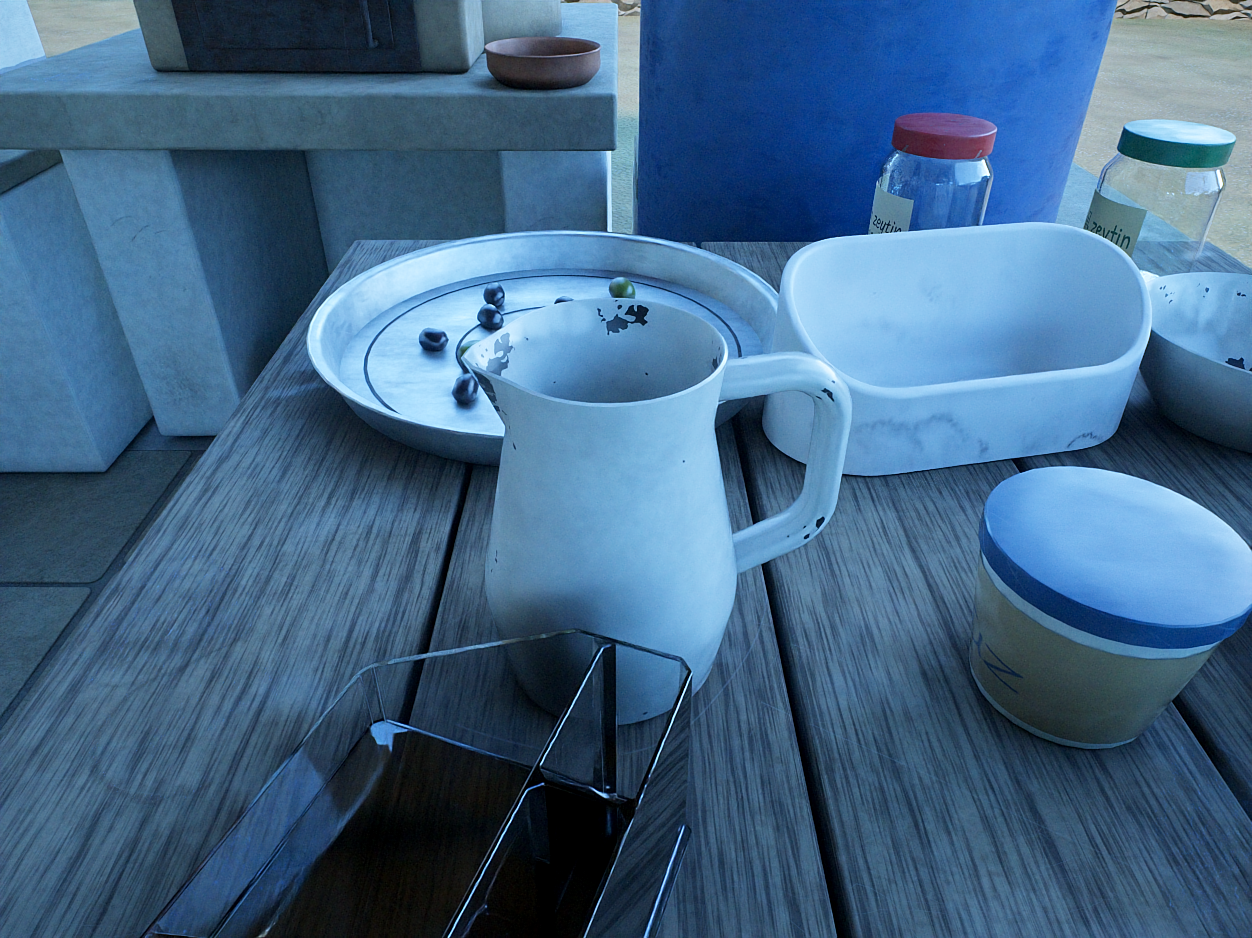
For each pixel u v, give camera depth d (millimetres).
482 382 276
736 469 475
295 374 561
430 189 2333
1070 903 277
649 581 290
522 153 1593
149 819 299
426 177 2315
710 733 330
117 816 300
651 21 863
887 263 501
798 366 298
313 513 441
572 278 684
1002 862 288
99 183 1616
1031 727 327
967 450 472
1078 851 291
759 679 352
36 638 1432
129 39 1750
